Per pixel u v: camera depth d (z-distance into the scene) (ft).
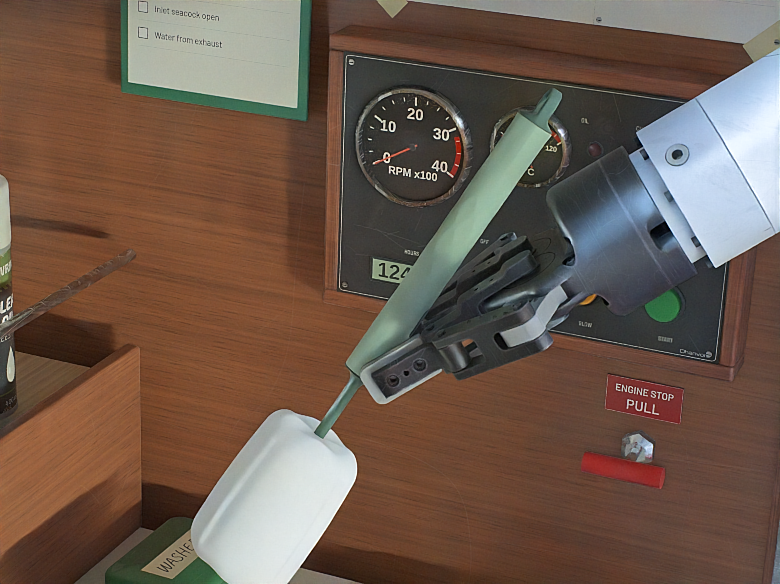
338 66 4.440
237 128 4.760
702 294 4.264
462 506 4.862
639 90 4.160
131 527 5.123
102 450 4.890
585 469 4.481
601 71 4.186
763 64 2.942
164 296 5.024
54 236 5.105
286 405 4.981
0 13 4.936
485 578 4.907
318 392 4.926
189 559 4.814
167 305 5.029
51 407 4.610
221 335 4.991
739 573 4.603
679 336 4.321
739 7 4.135
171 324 5.045
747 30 4.145
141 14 4.693
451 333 2.952
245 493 3.081
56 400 4.640
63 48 4.892
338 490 3.101
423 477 4.881
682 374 4.488
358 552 5.044
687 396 4.502
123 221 4.997
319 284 4.815
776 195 2.899
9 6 4.917
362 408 4.887
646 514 4.653
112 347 5.150
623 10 4.243
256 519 3.070
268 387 4.985
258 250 4.856
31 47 4.932
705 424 4.507
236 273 4.907
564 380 4.622
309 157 4.704
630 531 4.687
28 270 5.179
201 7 4.618
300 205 4.761
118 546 5.078
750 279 4.285
